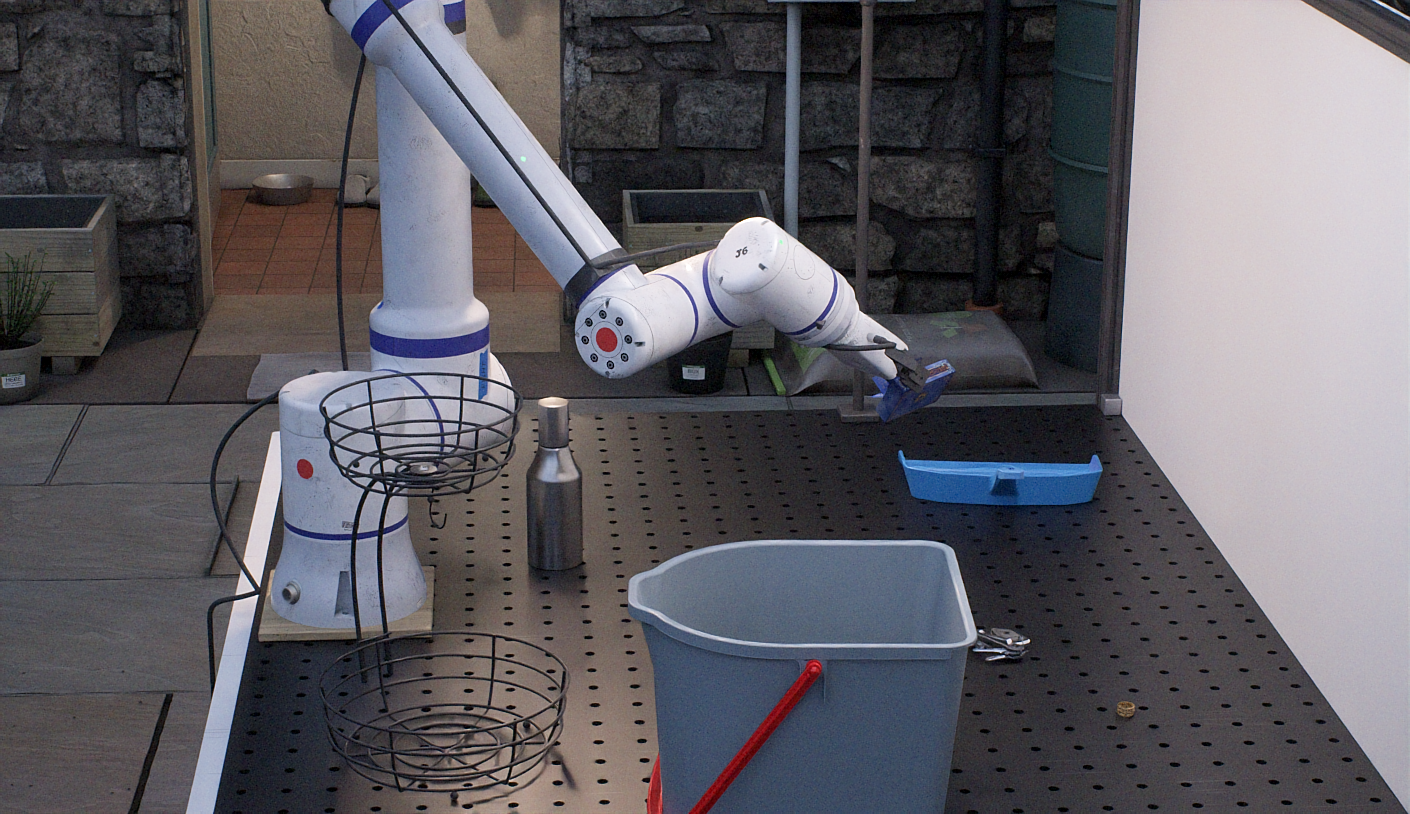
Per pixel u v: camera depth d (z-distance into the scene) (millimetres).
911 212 7707
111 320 7434
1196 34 3785
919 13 7537
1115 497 3916
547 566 3628
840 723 2759
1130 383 4216
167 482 6463
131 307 7663
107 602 5744
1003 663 3343
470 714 3160
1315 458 3271
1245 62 3542
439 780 2996
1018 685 3280
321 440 3350
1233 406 3630
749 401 7078
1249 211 3536
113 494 6378
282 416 3383
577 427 4202
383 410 3364
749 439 4153
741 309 3242
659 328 3167
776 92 7602
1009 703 3230
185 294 7652
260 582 3590
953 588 2884
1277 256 3414
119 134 7509
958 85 7632
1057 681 3292
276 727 3153
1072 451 4109
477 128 3215
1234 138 3601
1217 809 2967
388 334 3495
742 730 2769
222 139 9232
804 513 3844
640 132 7585
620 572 3624
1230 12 3609
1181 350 3899
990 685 3280
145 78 7482
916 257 7738
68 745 5074
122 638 5556
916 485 3897
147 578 5879
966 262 7762
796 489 3939
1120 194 4203
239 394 7103
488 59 9201
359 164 9274
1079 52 7117
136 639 5551
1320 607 3261
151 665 5431
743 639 3018
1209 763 3077
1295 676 3311
